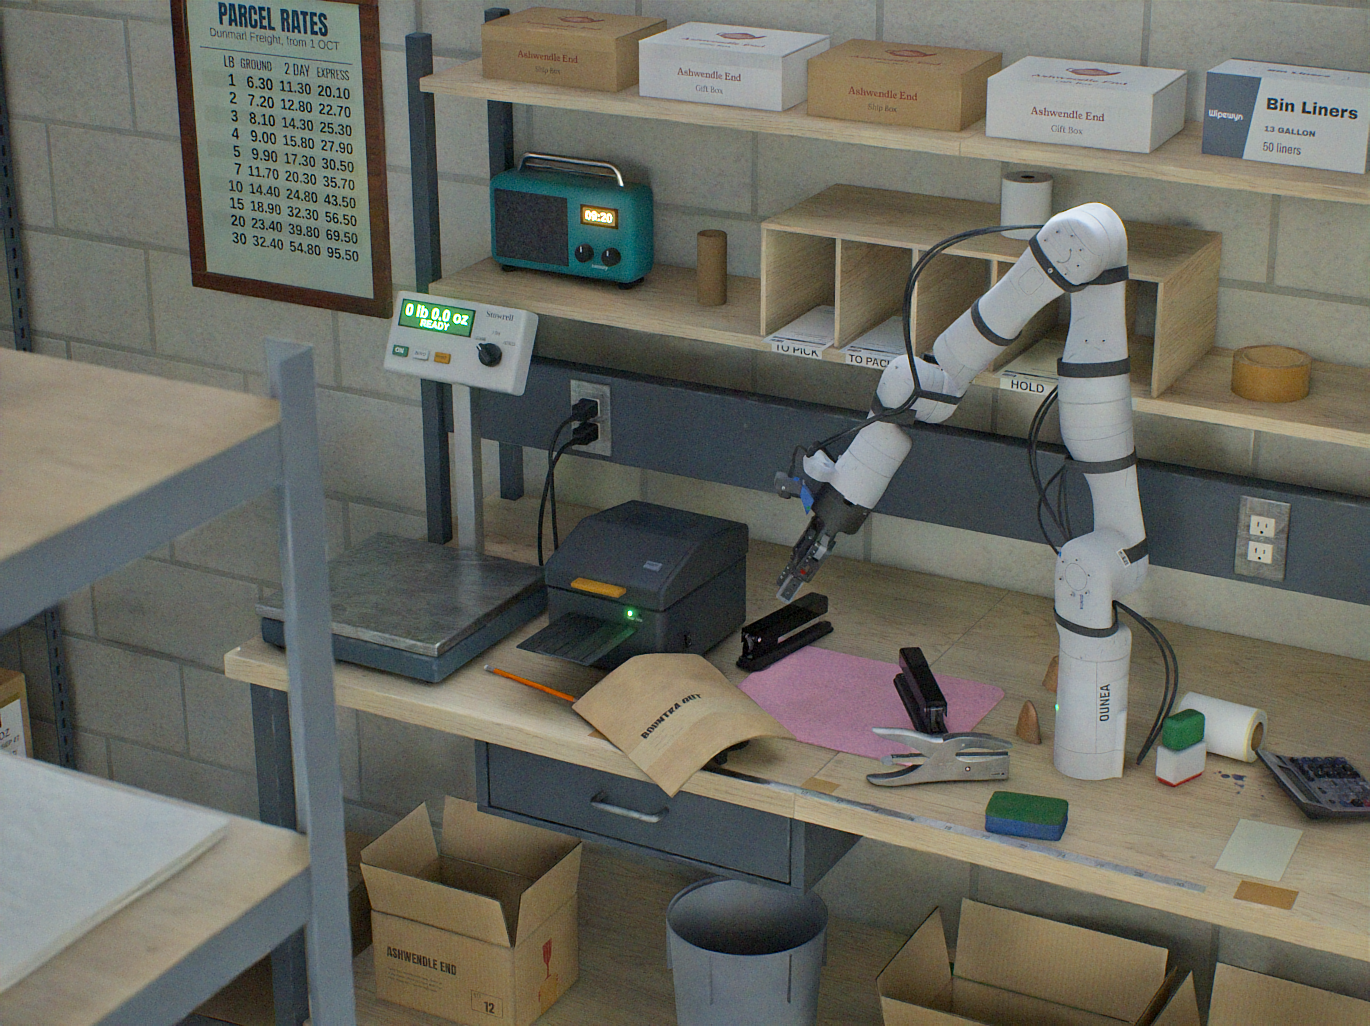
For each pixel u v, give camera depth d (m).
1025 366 3.625
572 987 4.144
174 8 4.404
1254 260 3.660
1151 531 3.589
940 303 3.706
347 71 4.286
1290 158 3.376
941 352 3.365
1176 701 3.641
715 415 3.869
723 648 3.813
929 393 3.390
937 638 3.842
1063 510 3.644
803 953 3.758
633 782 3.557
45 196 4.714
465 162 4.247
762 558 4.129
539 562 3.957
